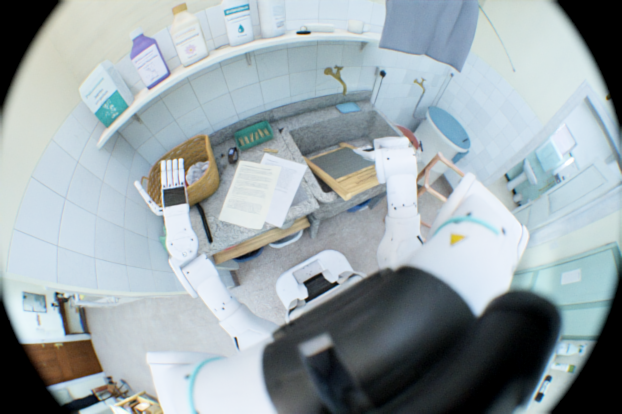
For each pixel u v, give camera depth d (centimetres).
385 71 81.1
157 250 54.9
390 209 37.8
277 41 35.8
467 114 101.3
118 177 38.1
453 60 23.4
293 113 89.1
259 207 69.4
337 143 114.1
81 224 15.2
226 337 113.1
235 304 32.8
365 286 11.3
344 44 57.9
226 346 108.8
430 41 19.3
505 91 44.2
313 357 15.1
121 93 21.6
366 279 12.5
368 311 7.7
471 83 75.8
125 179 43.0
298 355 6.4
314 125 90.4
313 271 121.6
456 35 15.0
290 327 10.3
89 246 16.9
